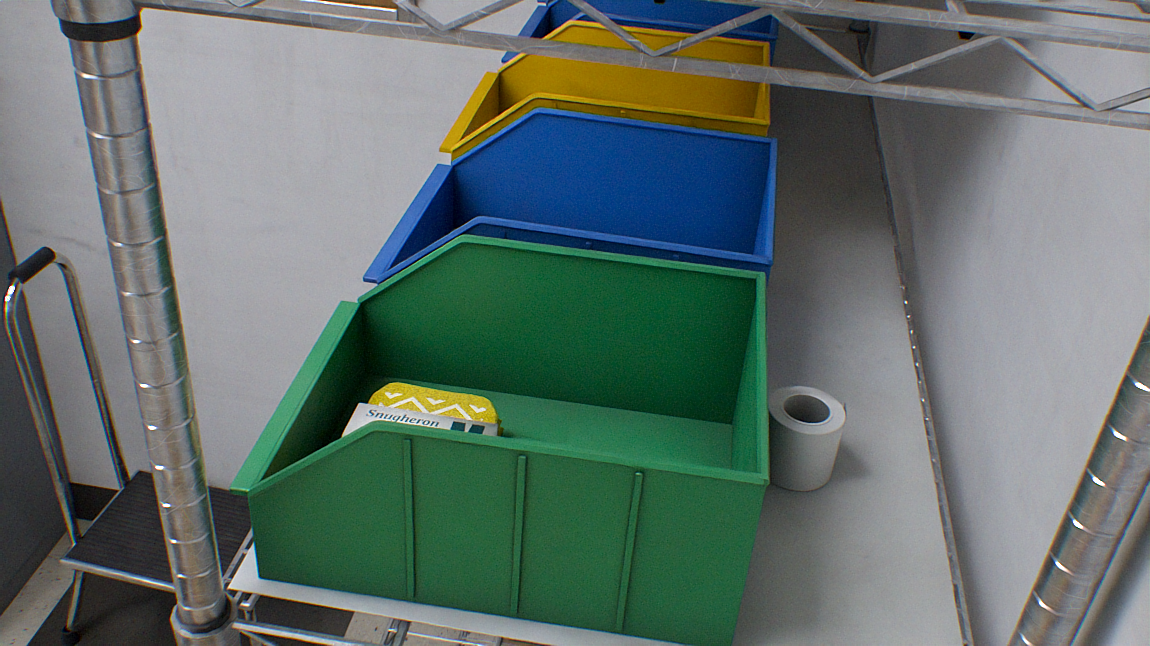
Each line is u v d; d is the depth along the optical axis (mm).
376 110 1832
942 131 1027
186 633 601
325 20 410
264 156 1914
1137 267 537
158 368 506
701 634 612
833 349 877
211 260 2054
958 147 953
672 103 1143
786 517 711
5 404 2158
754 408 633
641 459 551
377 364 797
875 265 996
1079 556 479
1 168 2017
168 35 1818
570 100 941
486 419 719
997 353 750
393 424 561
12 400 2179
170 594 2327
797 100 1321
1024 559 637
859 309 931
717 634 610
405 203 1921
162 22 1807
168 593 2329
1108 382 552
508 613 624
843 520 712
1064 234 649
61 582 2333
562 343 764
